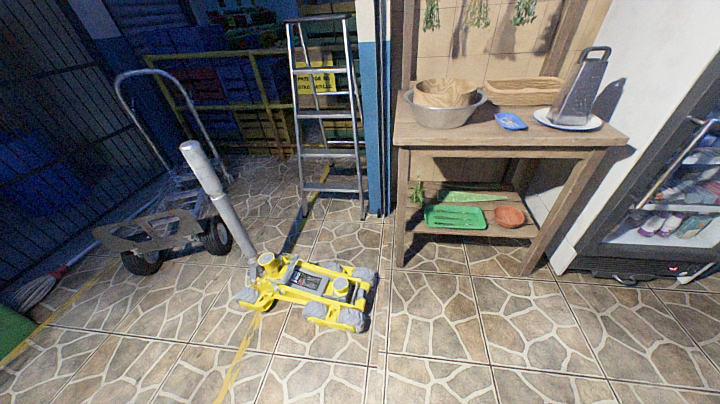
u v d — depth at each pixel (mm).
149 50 2297
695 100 725
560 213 1068
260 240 1712
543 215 1468
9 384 1115
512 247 1534
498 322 1194
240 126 2497
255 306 1238
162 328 1272
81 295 1456
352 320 1116
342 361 1105
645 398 945
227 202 1006
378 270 1464
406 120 1031
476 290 1328
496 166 1638
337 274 1309
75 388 1087
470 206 1400
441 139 890
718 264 1241
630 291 1272
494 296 1296
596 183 1078
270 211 1948
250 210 1973
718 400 928
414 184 1646
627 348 1077
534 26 1152
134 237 1404
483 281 1367
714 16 684
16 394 1083
